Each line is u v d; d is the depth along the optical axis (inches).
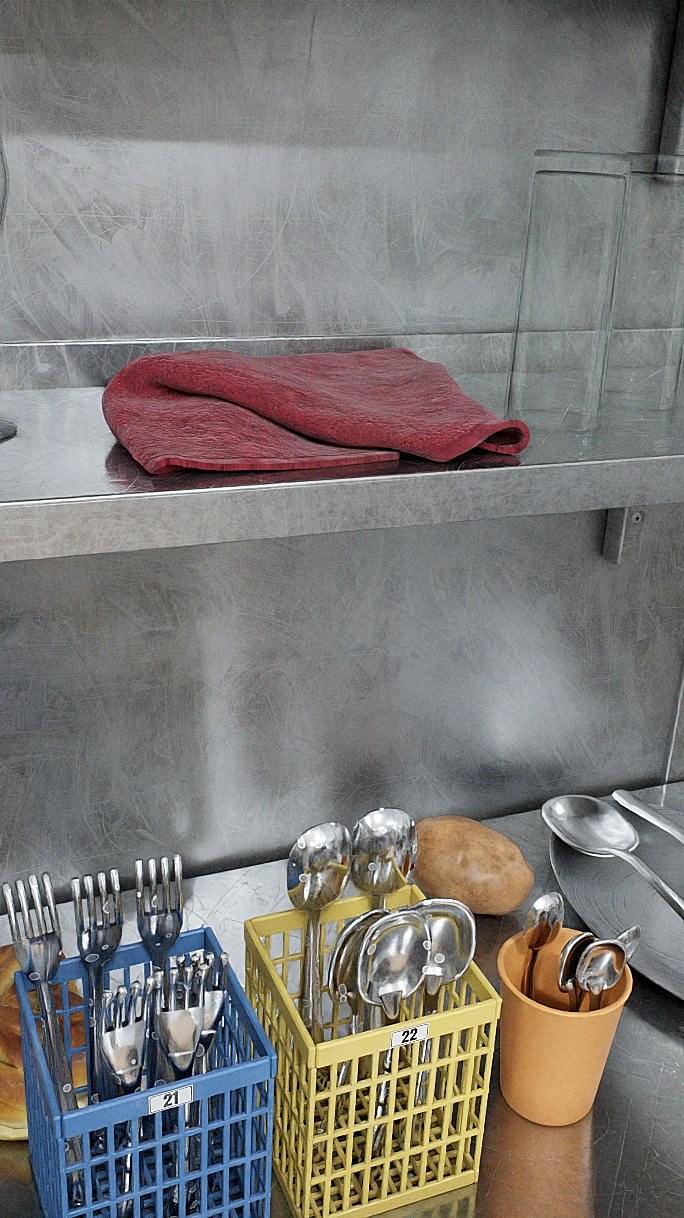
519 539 37.79
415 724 38.98
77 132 28.26
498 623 38.74
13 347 29.25
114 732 34.76
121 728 34.80
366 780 39.07
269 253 31.17
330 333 32.67
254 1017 24.20
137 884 25.02
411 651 37.81
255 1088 24.64
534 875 38.33
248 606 34.90
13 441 25.18
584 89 32.86
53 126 28.01
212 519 23.06
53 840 35.33
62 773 34.60
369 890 27.53
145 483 22.84
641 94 33.58
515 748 41.09
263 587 34.86
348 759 38.46
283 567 34.86
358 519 24.32
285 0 28.95
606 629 40.64
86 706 34.08
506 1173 27.37
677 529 40.19
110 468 23.66
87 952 24.86
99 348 30.07
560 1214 26.41
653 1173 27.58
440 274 33.28
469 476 24.97
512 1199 26.72
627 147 34.04
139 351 30.50
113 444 25.35
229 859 38.12
